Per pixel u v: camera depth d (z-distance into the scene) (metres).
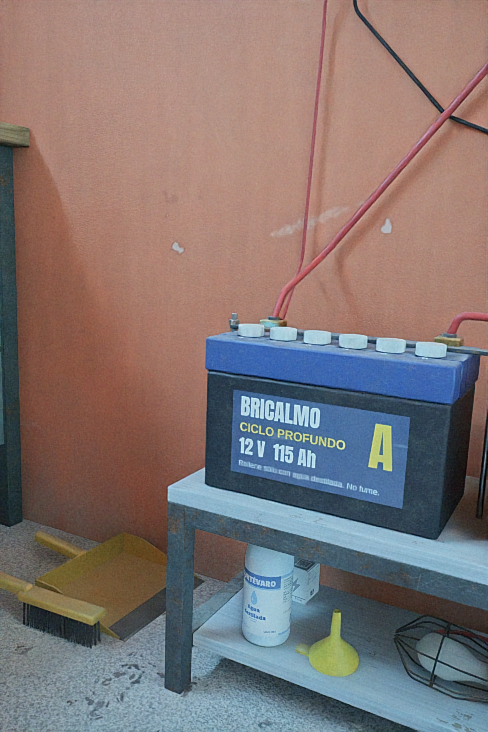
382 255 1.054
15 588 1.130
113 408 1.373
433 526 0.781
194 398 1.270
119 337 1.337
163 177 1.231
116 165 1.278
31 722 0.908
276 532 0.851
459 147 0.976
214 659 1.059
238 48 1.121
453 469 0.819
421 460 0.776
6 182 1.378
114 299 1.329
